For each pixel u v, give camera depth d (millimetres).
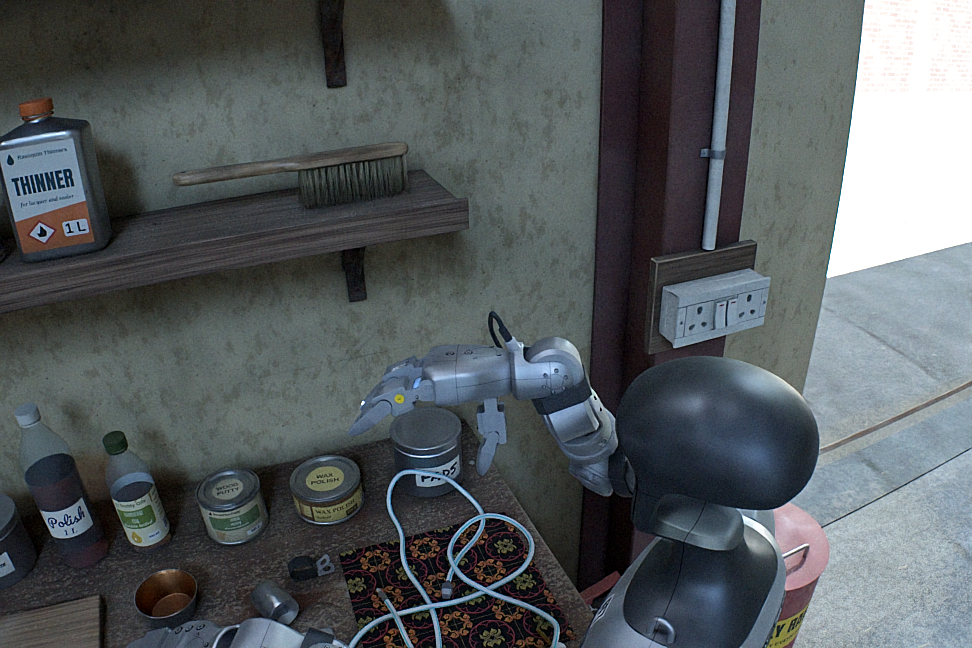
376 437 1239
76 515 895
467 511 1072
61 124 720
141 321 986
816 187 1429
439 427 1105
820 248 1510
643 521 487
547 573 955
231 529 980
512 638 851
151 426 1056
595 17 1079
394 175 928
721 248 1080
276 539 1010
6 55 766
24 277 702
